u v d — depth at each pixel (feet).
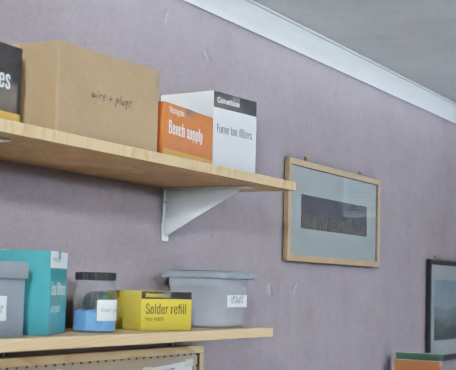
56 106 5.353
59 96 5.369
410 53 10.109
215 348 8.097
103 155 5.717
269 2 8.430
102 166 6.259
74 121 5.462
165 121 6.310
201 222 7.960
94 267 6.819
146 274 7.322
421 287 12.027
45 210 6.414
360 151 10.598
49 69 5.395
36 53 5.448
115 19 7.073
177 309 6.648
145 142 5.974
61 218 6.543
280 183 7.301
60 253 5.776
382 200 11.072
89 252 6.777
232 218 8.363
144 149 5.898
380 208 11.020
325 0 8.328
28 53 5.474
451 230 12.981
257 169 8.735
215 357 8.094
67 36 6.631
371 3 8.380
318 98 9.777
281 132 9.121
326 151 9.904
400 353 11.009
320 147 9.792
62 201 6.555
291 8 8.593
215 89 8.179
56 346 5.416
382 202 11.071
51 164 6.224
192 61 7.898
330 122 9.994
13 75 5.237
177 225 7.468
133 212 7.204
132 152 5.794
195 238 7.882
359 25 9.088
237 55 8.487
